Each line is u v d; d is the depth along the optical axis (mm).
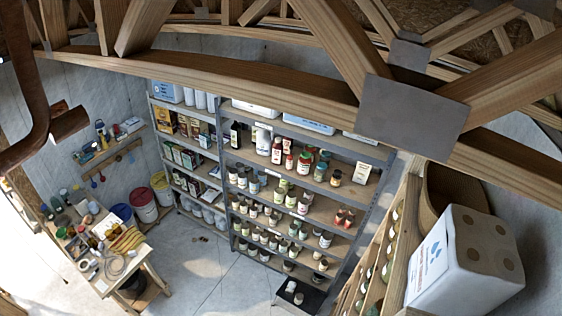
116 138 2138
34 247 2199
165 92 1971
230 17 826
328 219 1760
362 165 1535
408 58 621
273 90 329
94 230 1719
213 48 1824
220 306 2137
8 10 105
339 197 1530
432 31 896
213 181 2272
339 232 1694
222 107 1646
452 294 449
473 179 873
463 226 503
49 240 2346
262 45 1625
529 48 187
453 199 957
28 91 147
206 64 397
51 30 644
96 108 2002
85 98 1856
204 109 1920
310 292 2074
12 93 1204
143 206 2577
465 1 972
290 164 1650
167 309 2028
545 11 346
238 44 1706
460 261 423
